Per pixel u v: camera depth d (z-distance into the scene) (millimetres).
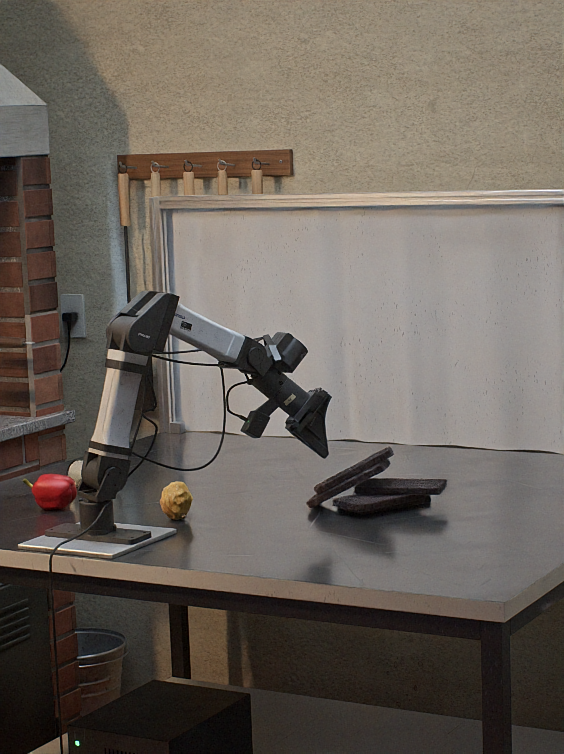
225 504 3470
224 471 3809
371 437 4097
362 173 4210
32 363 4188
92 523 3158
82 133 4603
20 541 3216
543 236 3822
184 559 3033
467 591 2754
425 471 3724
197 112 4417
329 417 4138
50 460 4258
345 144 4222
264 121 4324
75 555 3092
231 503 3477
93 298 4662
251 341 3295
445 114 4080
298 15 4234
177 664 4394
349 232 4056
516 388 3910
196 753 3506
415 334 4003
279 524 3276
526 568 2882
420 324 3998
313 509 3394
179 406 4361
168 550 3104
